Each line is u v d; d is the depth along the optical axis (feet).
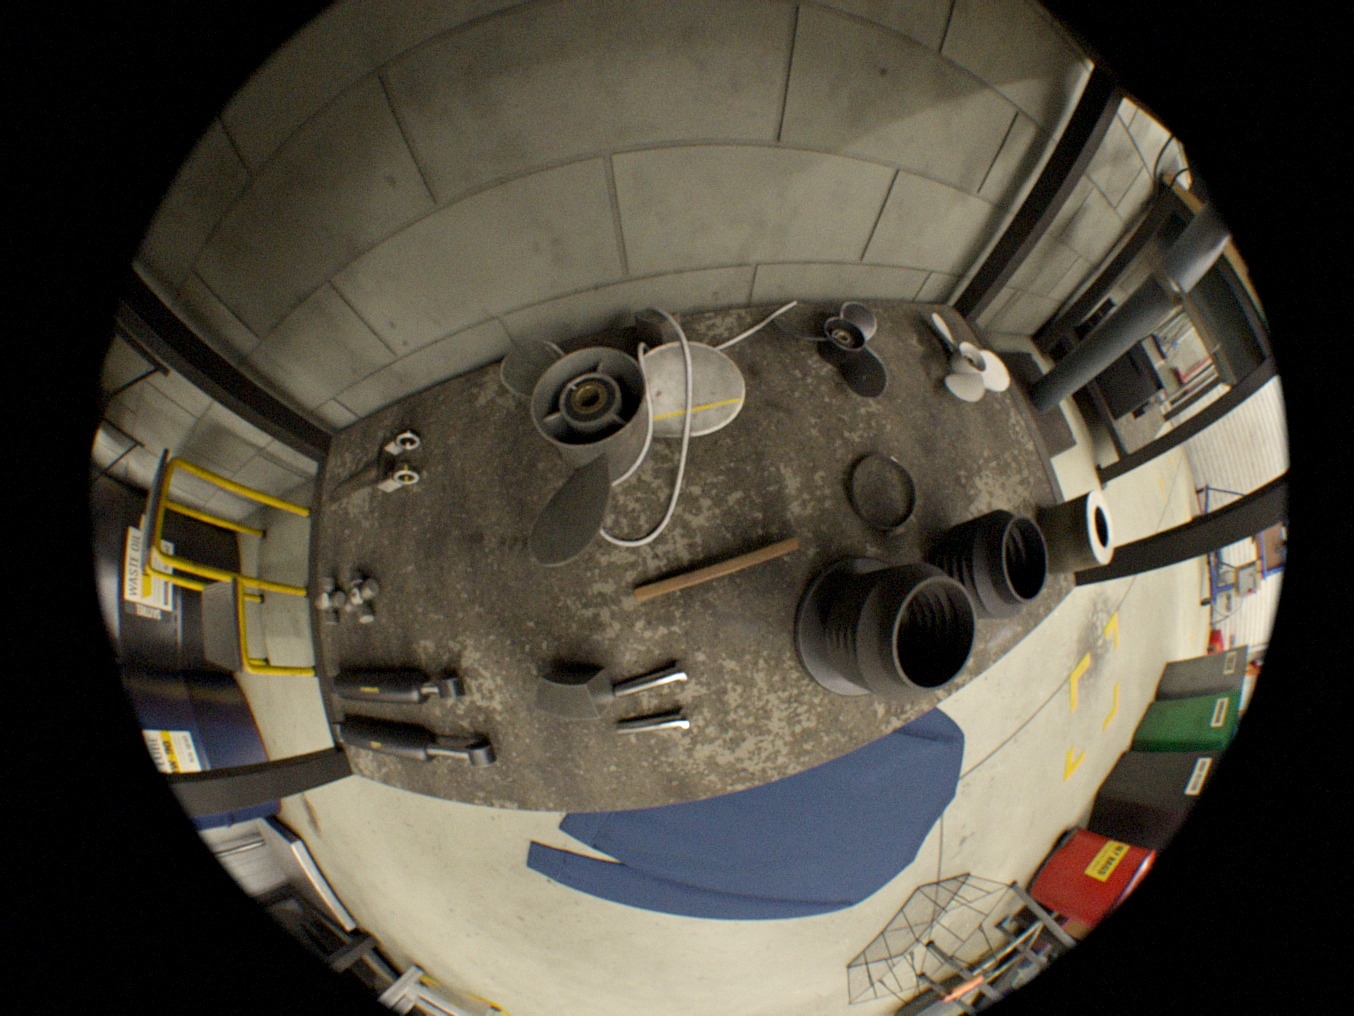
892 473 1.362
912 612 1.036
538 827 1.165
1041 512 1.277
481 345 1.543
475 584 1.202
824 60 0.482
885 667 0.729
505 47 0.306
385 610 1.137
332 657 1.017
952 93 0.453
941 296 1.861
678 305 1.704
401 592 1.171
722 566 1.185
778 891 0.982
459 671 1.079
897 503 1.317
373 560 1.210
